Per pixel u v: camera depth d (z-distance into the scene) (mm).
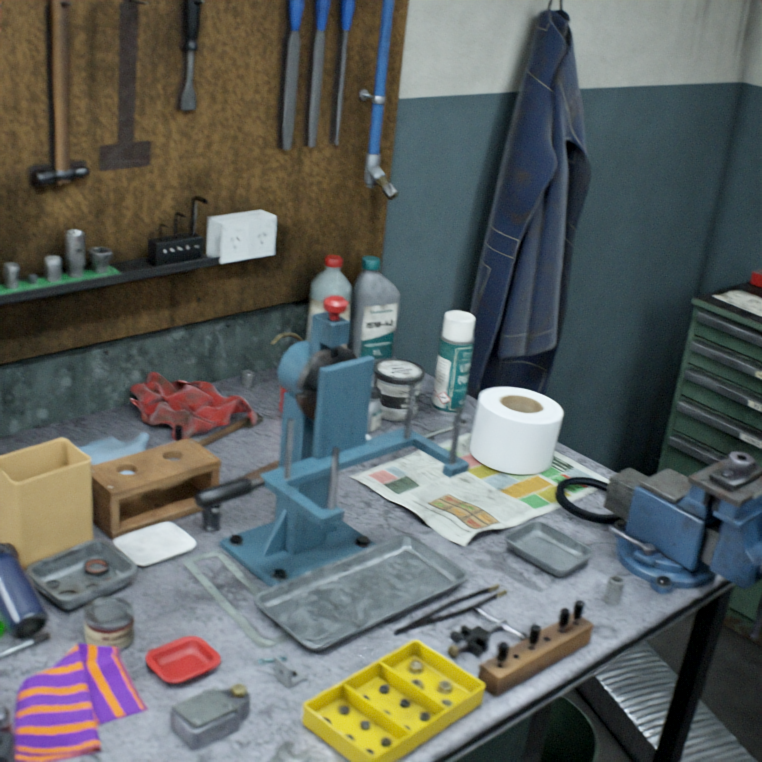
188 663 1429
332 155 2200
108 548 1609
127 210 1927
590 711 2751
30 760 1230
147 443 1973
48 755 1246
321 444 1540
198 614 1532
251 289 2187
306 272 2269
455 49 2369
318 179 2199
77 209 1859
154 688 1381
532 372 2950
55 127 1758
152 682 1391
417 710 1387
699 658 1926
